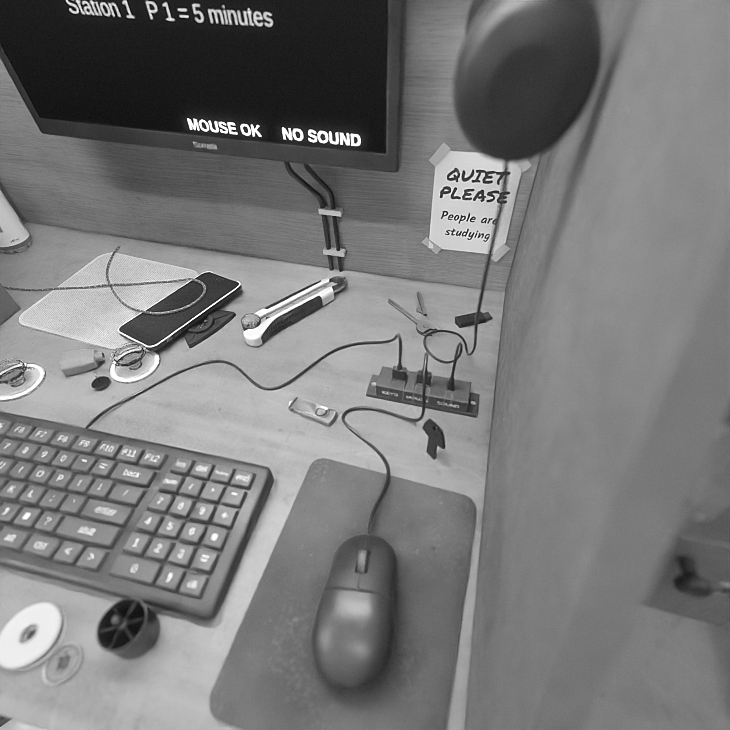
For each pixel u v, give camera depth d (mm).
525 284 429
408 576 394
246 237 711
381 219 626
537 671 175
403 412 517
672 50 154
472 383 544
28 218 810
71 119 542
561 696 165
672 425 118
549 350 257
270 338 605
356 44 410
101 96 511
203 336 603
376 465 472
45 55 496
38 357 591
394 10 386
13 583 405
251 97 467
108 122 531
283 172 615
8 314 640
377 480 456
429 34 465
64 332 617
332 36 410
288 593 388
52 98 529
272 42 427
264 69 445
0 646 364
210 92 475
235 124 491
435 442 453
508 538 280
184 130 512
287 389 544
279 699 340
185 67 464
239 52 440
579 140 291
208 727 334
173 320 607
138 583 388
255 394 540
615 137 204
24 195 773
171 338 588
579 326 201
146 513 420
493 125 252
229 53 443
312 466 469
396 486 451
